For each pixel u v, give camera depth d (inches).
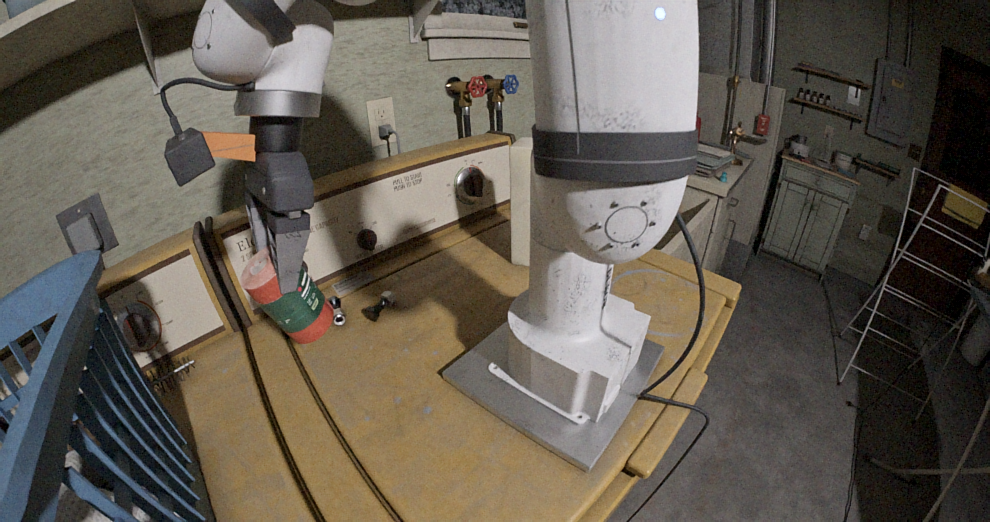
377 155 31.12
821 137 73.37
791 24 64.79
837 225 66.57
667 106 4.92
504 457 12.04
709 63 63.38
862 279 75.20
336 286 22.42
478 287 21.89
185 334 15.63
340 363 16.29
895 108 48.40
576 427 12.54
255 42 6.25
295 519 9.09
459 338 17.98
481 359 15.99
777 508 31.41
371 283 23.02
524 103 42.05
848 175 62.67
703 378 14.50
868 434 35.24
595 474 11.12
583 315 12.14
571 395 12.21
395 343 17.66
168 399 12.69
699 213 37.49
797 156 71.59
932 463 23.12
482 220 30.66
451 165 27.67
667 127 5.12
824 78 64.91
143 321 13.16
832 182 64.16
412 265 24.40
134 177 15.68
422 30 28.17
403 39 27.79
